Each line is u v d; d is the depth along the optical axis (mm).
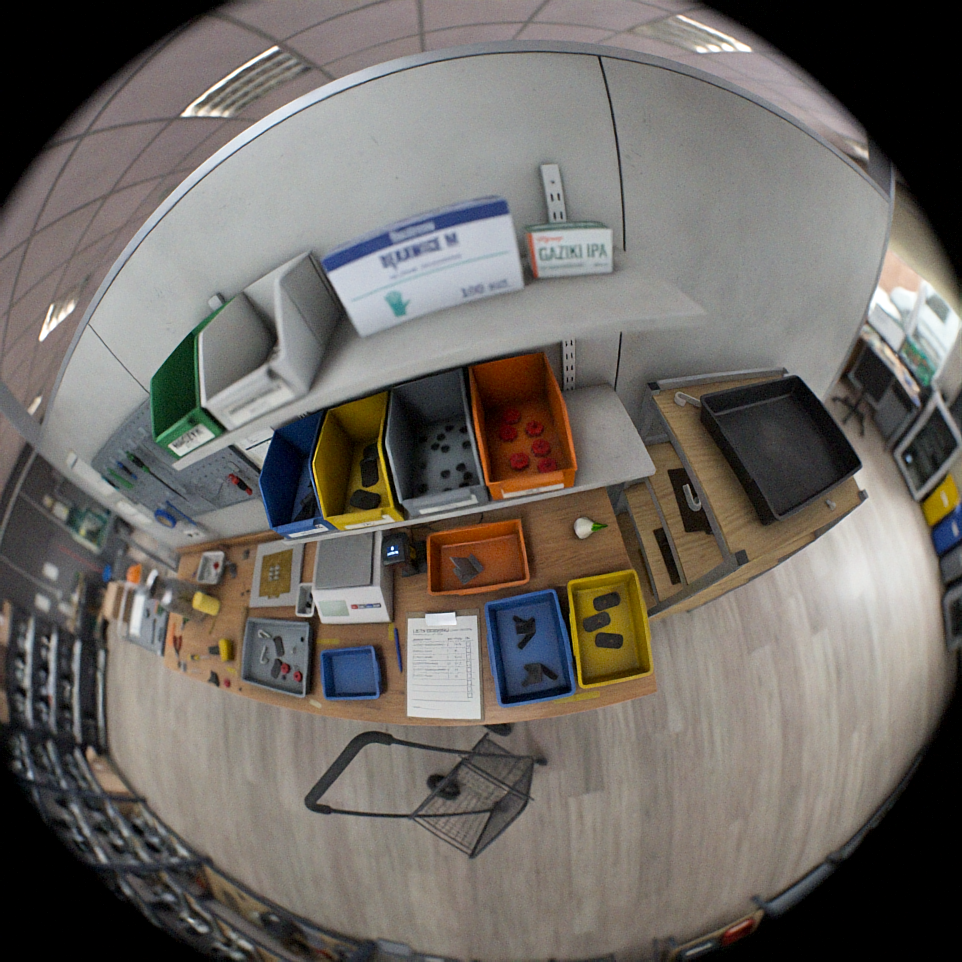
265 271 379
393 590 940
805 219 194
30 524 1438
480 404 621
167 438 318
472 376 568
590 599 774
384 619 863
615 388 677
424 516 581
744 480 425
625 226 357
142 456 658
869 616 677
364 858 886
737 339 520
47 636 1182
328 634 905
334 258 275
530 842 865
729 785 681
